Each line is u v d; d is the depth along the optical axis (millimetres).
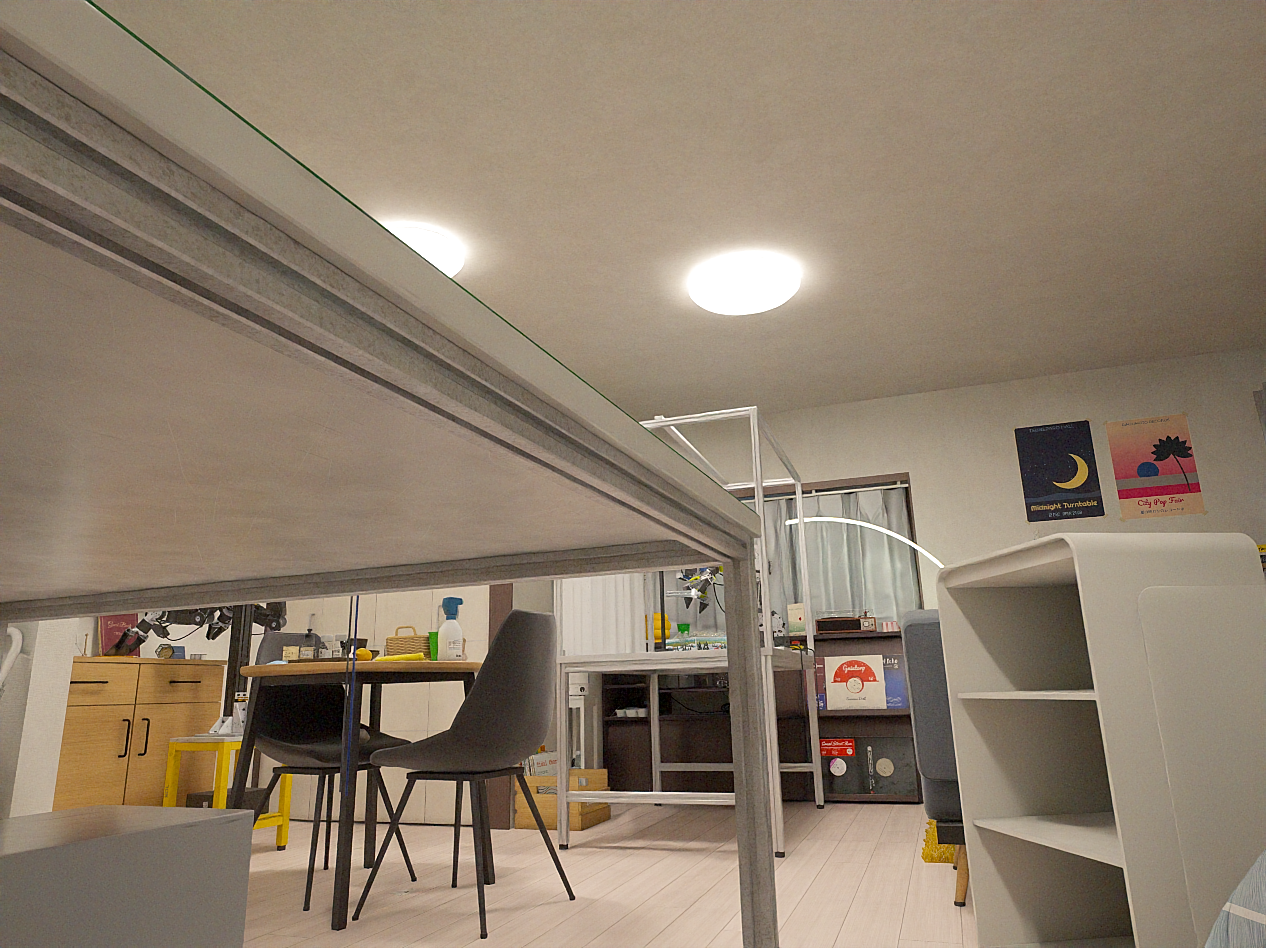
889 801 4333
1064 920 1824
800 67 2468
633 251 3480
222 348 512
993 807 1865
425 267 474
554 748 4385
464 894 2632
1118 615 1469
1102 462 4825
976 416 5126
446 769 2420
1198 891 1360
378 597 4417
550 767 4059
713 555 1116
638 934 2150
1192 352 4738
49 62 280
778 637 4108
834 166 2945
